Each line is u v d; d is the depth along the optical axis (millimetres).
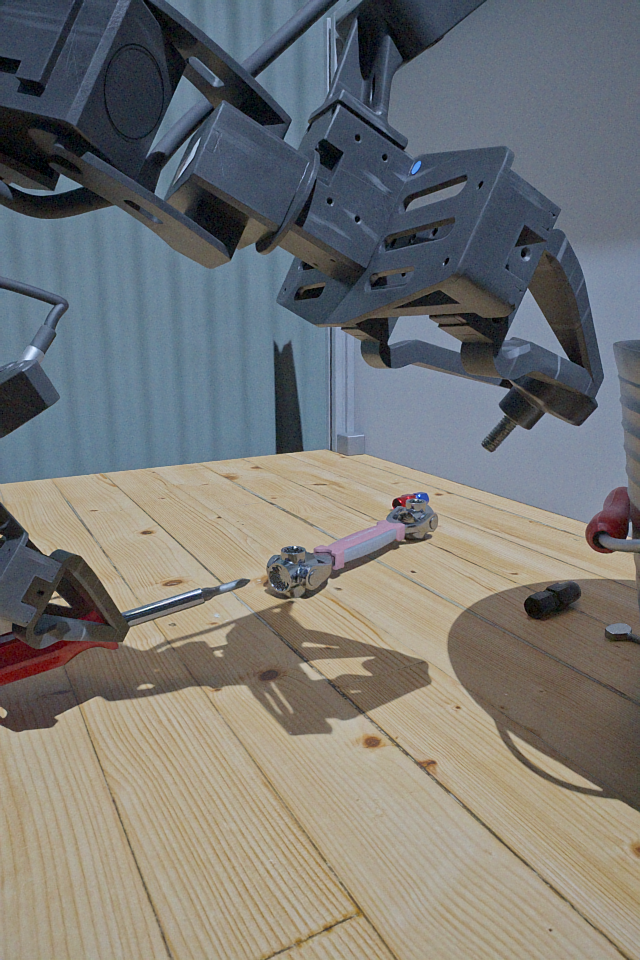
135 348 1443
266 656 511
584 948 273
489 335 234
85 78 199
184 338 1502
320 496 965
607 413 787
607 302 770
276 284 1578
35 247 1325
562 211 811
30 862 319
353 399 1271
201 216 239
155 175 261
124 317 1425
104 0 202
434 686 468
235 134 227
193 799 359
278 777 376
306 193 231
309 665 497
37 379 385
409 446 1136
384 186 248
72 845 329
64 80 202
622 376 345
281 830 337
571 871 311
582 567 686
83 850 325
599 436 800
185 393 1527
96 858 321
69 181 1332
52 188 246
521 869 313
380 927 283
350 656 510
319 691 462
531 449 897
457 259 198
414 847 326
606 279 768
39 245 1324
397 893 300
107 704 449
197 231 233
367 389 1230
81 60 201
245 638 540
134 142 221
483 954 271
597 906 293
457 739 409
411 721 427
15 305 1322
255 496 968
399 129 1064
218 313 1528
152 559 718
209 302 1505
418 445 1114
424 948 274
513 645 525
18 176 237
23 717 435
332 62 1136
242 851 324
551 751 397
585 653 512
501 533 796
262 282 1549
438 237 246
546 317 269
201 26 1393
